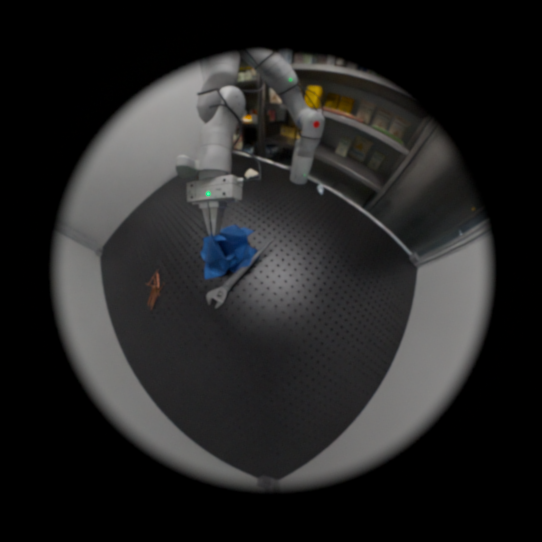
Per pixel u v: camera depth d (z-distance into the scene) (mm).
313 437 185
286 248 397
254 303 336
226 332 305
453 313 146
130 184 376
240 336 304
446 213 308
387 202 604
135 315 294
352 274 374
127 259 368
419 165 289
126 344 251
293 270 372
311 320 323
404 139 354
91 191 194
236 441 176
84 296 187
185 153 521
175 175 582
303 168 444
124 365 206
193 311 319
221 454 144
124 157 251
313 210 464
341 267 381
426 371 138
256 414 222
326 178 1026
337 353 290
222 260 331
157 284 339
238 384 256
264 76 112
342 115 370
